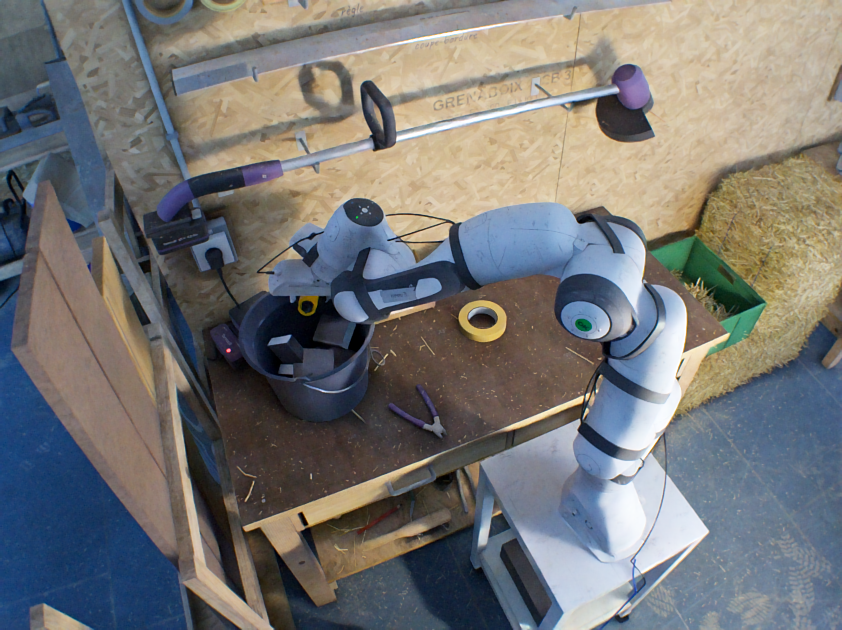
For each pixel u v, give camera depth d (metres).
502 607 1.635
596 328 0.751
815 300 2.069
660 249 2.093
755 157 2.067
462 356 1.504
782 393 2.291
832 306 2.346
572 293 0.747
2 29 3.120
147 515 0.854
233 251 1.411
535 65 1.427
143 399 1.077
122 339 1.043
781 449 2.116
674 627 1.715
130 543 1.985
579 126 1.630
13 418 2.372
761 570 1.809
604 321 0.742
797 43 1.713
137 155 1.193
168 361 1.324
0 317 2.814
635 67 1.368
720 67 1.667
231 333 1.494
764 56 1.701
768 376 2.355
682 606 1.758
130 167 1.205
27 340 0.554
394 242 0.994
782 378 2.343
